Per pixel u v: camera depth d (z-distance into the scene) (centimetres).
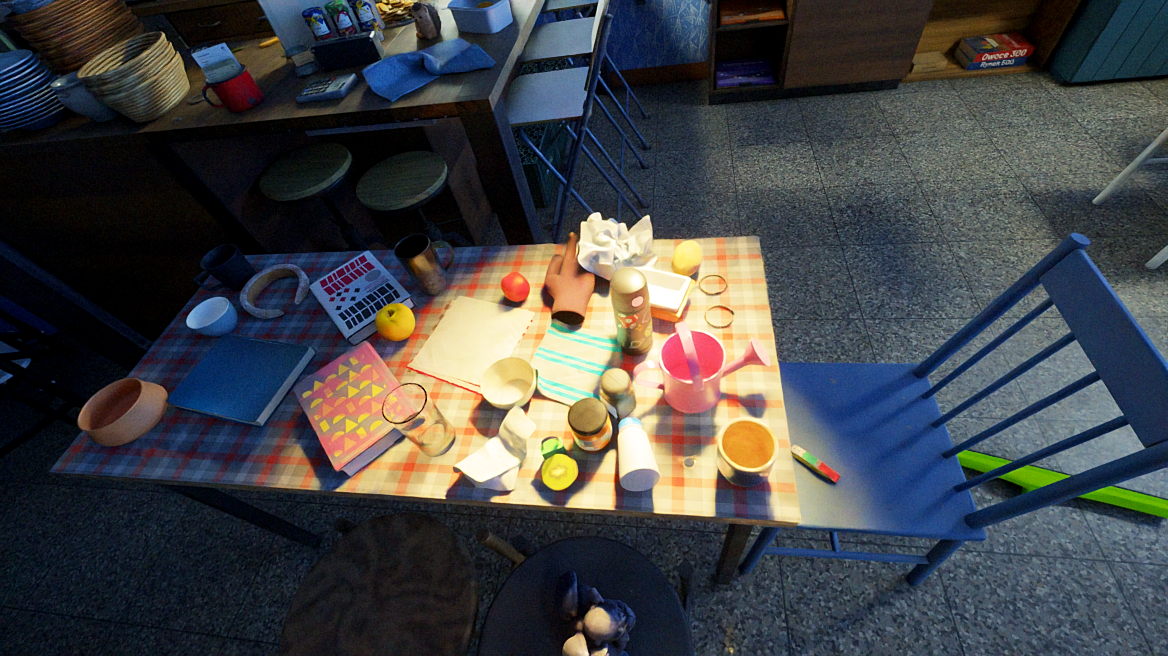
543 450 75.8
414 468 82.4
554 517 148.2
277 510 163.5
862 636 118.9
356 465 82.9
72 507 176.5
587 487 75.8
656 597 91.2
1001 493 134.0
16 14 137.4
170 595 150.9
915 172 221.3
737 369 79.5
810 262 196.9
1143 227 183.0
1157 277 168.8
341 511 159.8
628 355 90.4
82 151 140.6
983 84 256.3
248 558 154.6
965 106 246.7
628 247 104.9
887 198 213.4
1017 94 246.5
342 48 134.7
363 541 106.3
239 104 128.8
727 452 74.8
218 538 160.4
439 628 93.4
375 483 81.7
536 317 99.7
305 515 160.9
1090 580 119.1
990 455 138.3
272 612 143.2
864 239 200.4
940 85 261.7
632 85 313.6
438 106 116.5
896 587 124.1
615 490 74.9
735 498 71.5
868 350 167.9
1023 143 222.6
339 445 83.0
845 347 170.0
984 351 92.8
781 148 247.8
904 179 219.5
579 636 75.5
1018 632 115.0
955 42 272.4
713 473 74.3
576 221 235.7
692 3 273.3
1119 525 125.3
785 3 250.6
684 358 85.6
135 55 141.3
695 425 79.6
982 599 119.9
